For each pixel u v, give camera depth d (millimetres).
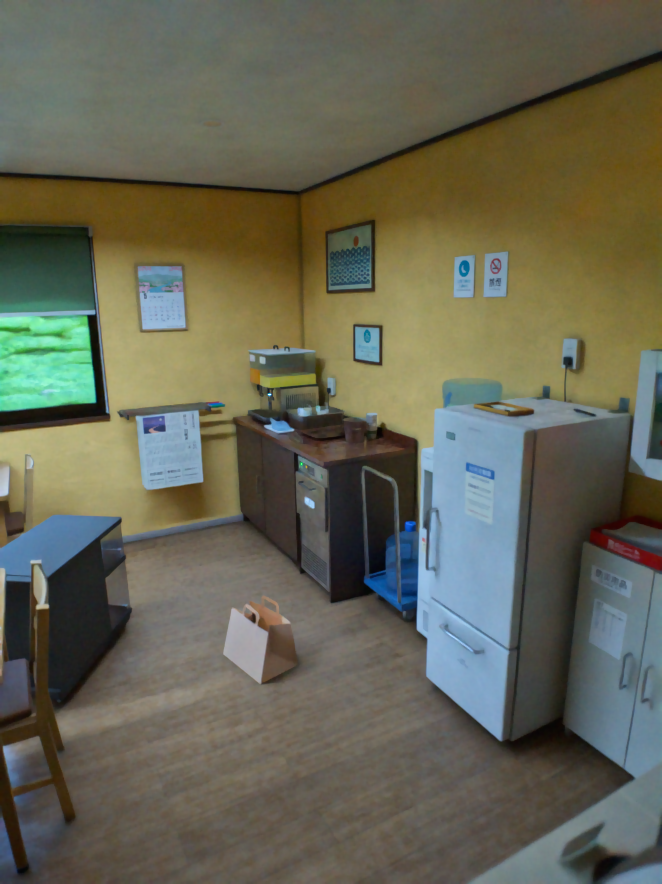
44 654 1749
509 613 2038
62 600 2437
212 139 2860
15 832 1664
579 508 2085
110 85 2100
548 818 1881
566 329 2357
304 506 3451
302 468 3460
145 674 2689
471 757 2160
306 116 2533
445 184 2884
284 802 1973
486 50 1858
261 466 4026
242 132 2755
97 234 3712
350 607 3276
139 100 2272
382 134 2828
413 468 3405
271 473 3872
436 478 2319
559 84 2153
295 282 4430
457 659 2341
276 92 2230
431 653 2503
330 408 4170
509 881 892
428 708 2437
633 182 2012
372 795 1997
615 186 2075
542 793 1983
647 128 1936
